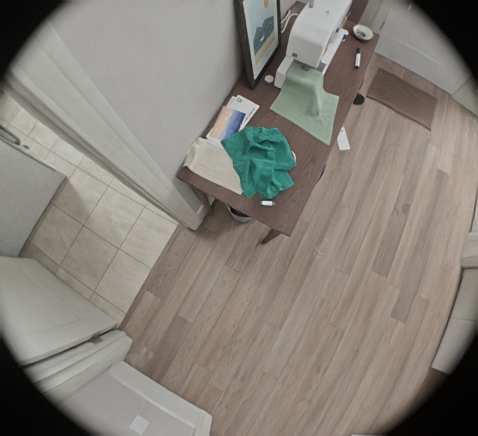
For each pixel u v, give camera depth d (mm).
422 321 1441
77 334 1068
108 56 391
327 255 1558
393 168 1707
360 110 1828
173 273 1535
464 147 1757
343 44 1060
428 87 1901
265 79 986
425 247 1563
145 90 530
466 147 1758
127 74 455
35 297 1127
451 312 1447
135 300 1490
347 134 1774
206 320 1465
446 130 1794
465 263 1482
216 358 1409
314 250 1566
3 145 1123
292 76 900
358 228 1600
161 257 1557
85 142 444
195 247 1575
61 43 285
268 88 992
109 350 1178
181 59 592
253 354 1414
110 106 440
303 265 1543
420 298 1479
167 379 1376
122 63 429
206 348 1424
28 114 1855
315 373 1381
